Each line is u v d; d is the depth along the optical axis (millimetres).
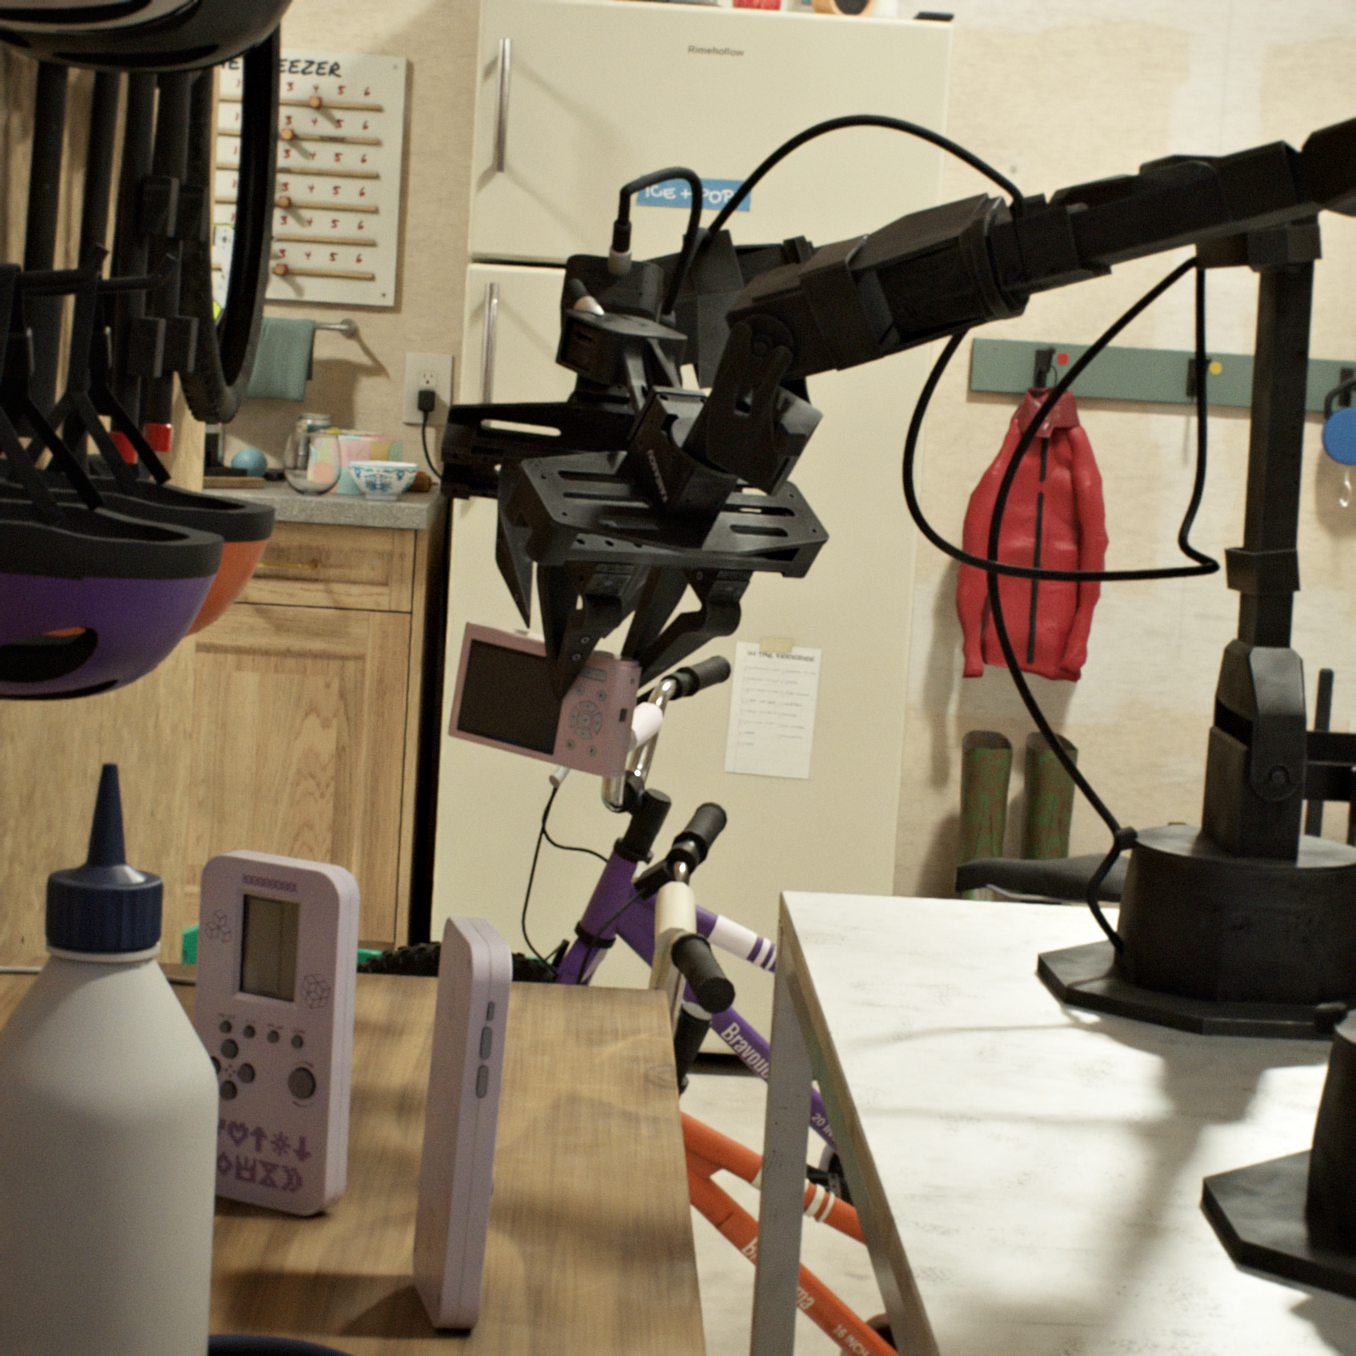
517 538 1449
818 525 1378
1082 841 5817
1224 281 5700
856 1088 1377
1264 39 5650
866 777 4976
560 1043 1576
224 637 5137
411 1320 1130
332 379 5675
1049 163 5666
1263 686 1573
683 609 4935
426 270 5657
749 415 1279
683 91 4839
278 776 5168
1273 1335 1064
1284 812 1577
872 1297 3924
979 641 5651
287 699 5154
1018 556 5649
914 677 5771
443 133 5628
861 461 4915
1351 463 5644
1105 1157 1286
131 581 1760
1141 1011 1553
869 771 4975
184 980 1657
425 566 5133
